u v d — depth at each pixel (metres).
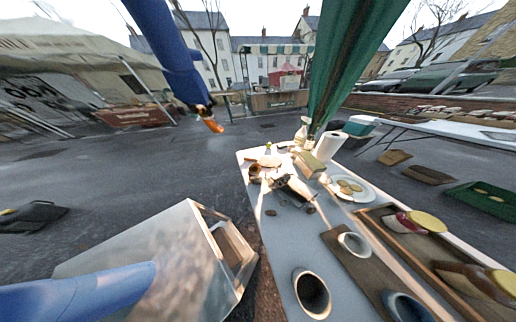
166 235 0.361
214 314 0.231
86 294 0.179
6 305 0.136
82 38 1.987
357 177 0.539
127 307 0.245
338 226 0.357
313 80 0.669
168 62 0.232
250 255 0.695
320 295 0.236
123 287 0.222
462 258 0.281
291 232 0.359
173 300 0.249
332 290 0.256
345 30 0.514
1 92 3.665
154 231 0.373
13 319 0.135
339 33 0.522
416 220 0.281
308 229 0.363
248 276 0.375
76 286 0.177
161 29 0.189
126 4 0.163
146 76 4.260
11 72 3.418
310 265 0.293
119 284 0.218
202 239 0.346
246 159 0.690
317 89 0.713
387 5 0.417
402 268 0.279
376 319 0.222
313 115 0.877
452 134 0.870
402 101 3.011
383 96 3.324
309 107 0.807
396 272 0.274
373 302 0.233
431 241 0.315
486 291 0.208
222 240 0.699
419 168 1.339
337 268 0.285
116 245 0.345
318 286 0.252
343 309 0.234
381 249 0.311
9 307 0.137
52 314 0.149
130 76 4.122
